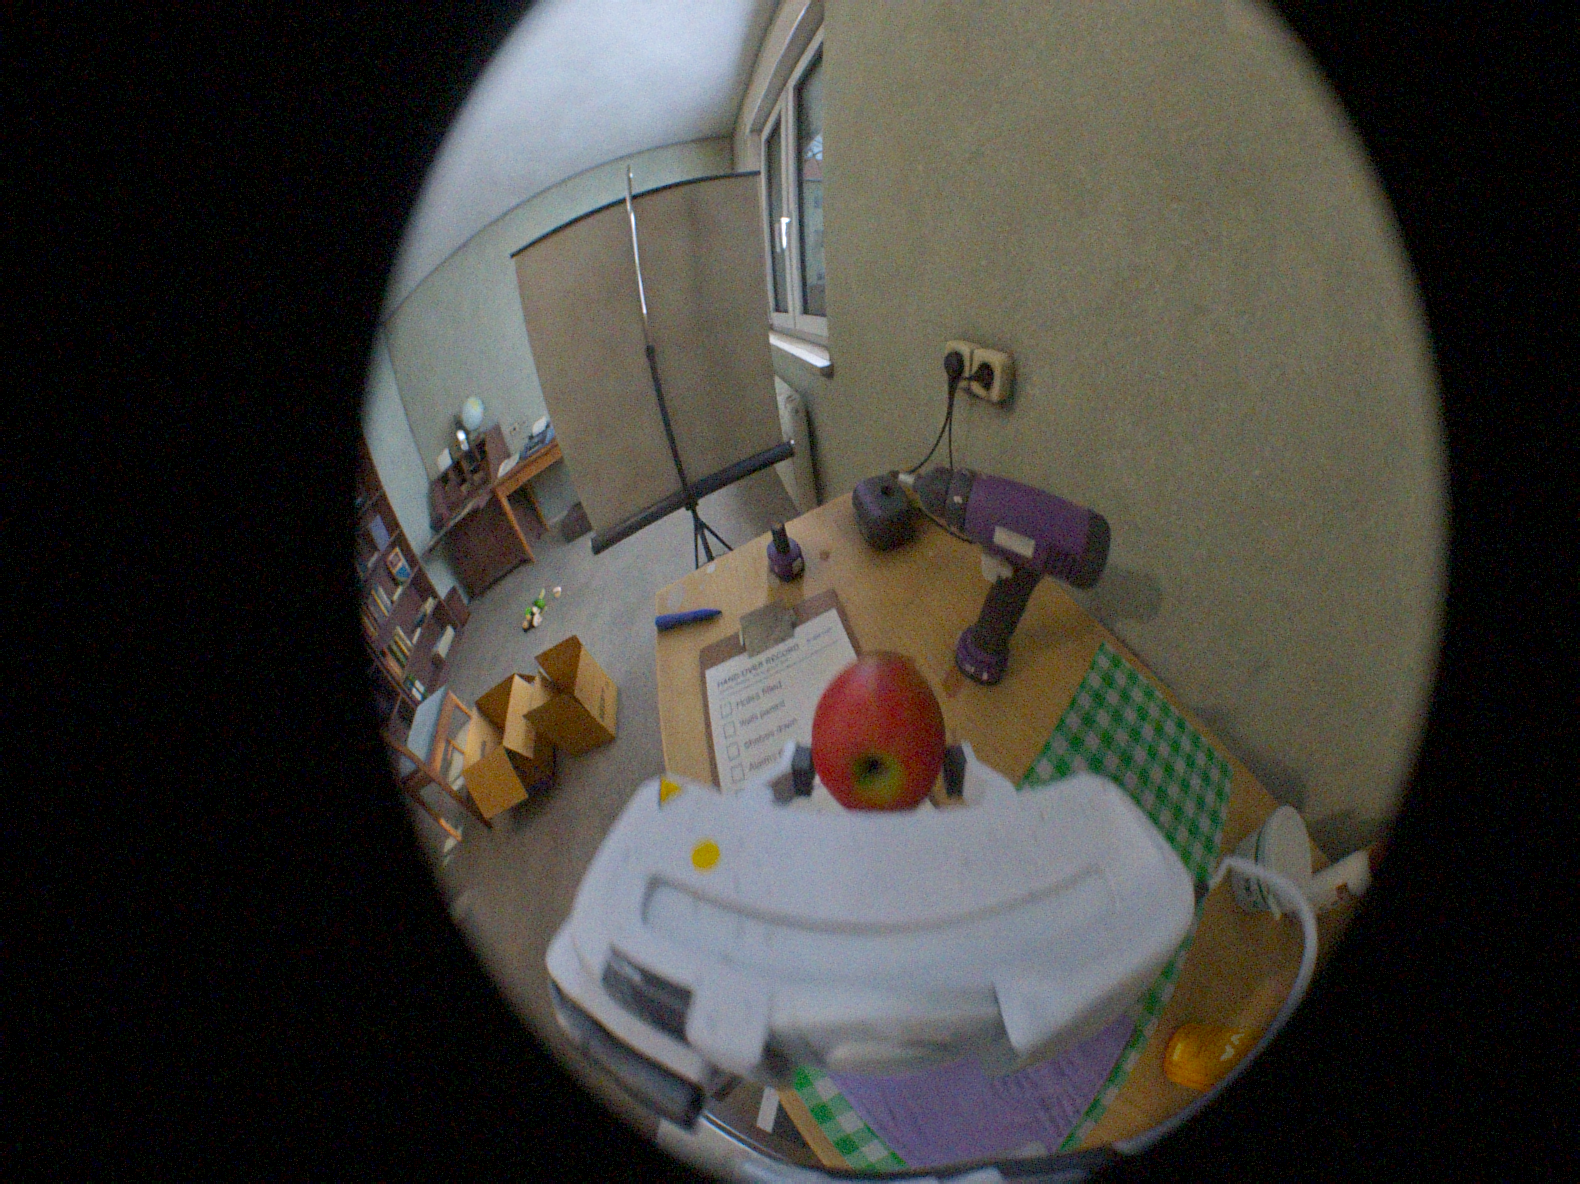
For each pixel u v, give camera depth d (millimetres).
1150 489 319
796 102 816
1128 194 208
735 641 364
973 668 331
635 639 1119
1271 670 177
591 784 591
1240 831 129
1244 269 131
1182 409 253
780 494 2037
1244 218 107
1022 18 159
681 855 51
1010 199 340
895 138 447
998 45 209
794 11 423
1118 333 296
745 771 250
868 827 79
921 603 431
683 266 667
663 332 715
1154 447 300
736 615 398
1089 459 392
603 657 1000
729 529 1760
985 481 244
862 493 518
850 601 430
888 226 573
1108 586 414
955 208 423
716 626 380
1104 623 434
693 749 256
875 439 930
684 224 603
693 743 261
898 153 461
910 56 315
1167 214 182
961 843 73
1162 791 209
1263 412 161
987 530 239
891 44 322
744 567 466
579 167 724
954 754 127
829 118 573
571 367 518
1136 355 285
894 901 55
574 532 1564
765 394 1070
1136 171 186
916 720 112
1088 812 74
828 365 1022
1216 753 212
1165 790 208
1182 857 148
